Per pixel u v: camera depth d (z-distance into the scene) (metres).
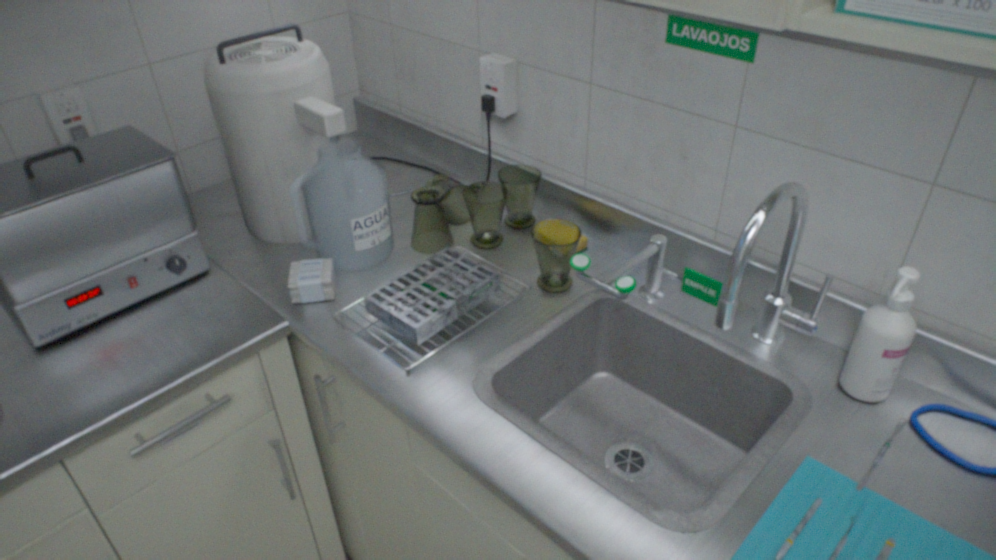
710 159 1.207
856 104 0.998
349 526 1.646
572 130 1.403
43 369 1.162
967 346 1.015
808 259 1.160
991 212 0.938
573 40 1.301
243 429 1.302
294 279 1.277
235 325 1.241
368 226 1.315
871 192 1.038
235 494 1.355
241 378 1.250
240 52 1.337
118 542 1.203
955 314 1.031
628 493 0.931
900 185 1.005
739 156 1.165
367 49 1.773
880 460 0.966
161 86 1.509
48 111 1.337
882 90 0.966
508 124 1.527
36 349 1.203
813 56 1.011
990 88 0.878
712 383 1.192
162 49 1.480
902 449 0.981
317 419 1.454
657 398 1.299
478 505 1.074
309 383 1.387
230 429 1.280
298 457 1.441
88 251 1.183
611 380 1.351
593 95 1.326
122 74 1.444
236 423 1.284
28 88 1.336
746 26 0.773
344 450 1.419
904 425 1.015
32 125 1.366
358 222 1.300
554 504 0.922
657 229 1.315
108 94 1.441
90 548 1.167
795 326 1.115
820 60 1.006
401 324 1.149
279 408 1.346
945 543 0.858
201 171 1.653
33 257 1.125
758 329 1.166
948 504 0.907
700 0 0.777
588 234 1.451
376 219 1.322
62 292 1.183
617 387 1.336
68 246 1.156
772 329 1.147
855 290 1.126
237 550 1.423
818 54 1.004
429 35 1.581
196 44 1.526
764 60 1.064
